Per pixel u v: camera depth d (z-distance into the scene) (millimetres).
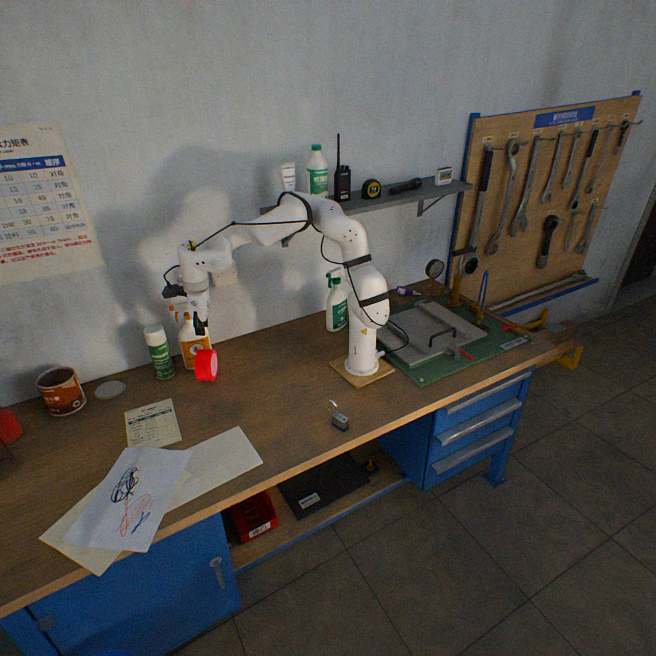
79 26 1120
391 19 1501
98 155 1261
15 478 1211
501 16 1710
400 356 1573
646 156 2649
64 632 1129
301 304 1874
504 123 1918
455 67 1711
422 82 1669
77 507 1126
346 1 1403
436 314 1776
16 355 1403
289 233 1233
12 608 955
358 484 1865
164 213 1420
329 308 1733
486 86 1827
